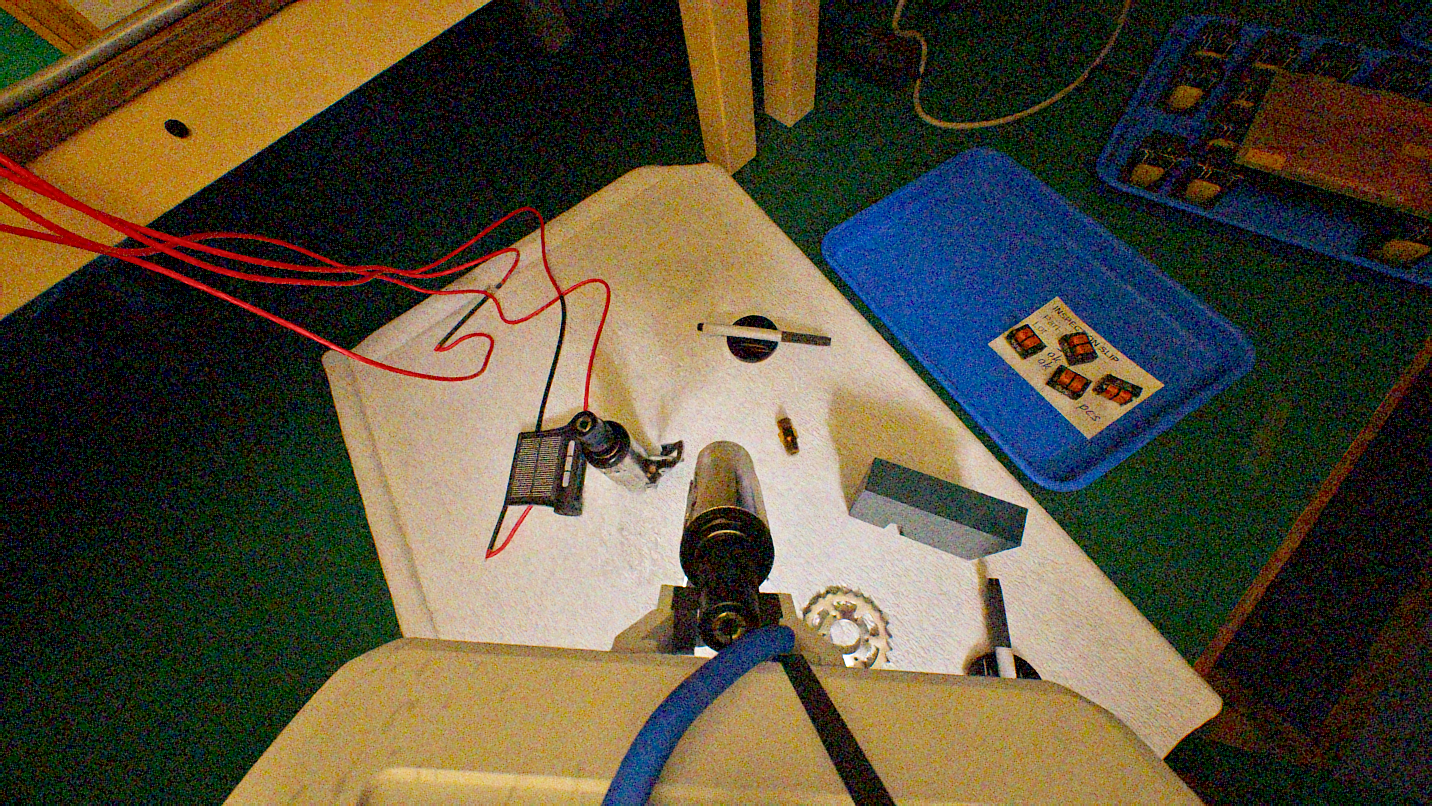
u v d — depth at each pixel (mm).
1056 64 639
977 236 550
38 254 272
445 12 326
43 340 692
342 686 115
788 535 423
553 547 447
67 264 282
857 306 539
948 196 576
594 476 468
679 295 535
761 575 191
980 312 513
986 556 396
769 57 595
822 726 108
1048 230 540
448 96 787
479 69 804
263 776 94
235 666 476
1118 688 351
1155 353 472
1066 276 516
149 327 674
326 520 524
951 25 694
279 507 538
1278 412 440
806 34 566
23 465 609
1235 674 963
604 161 681
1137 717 344
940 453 433
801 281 519
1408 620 959
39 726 479
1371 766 890
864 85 671
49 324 663
